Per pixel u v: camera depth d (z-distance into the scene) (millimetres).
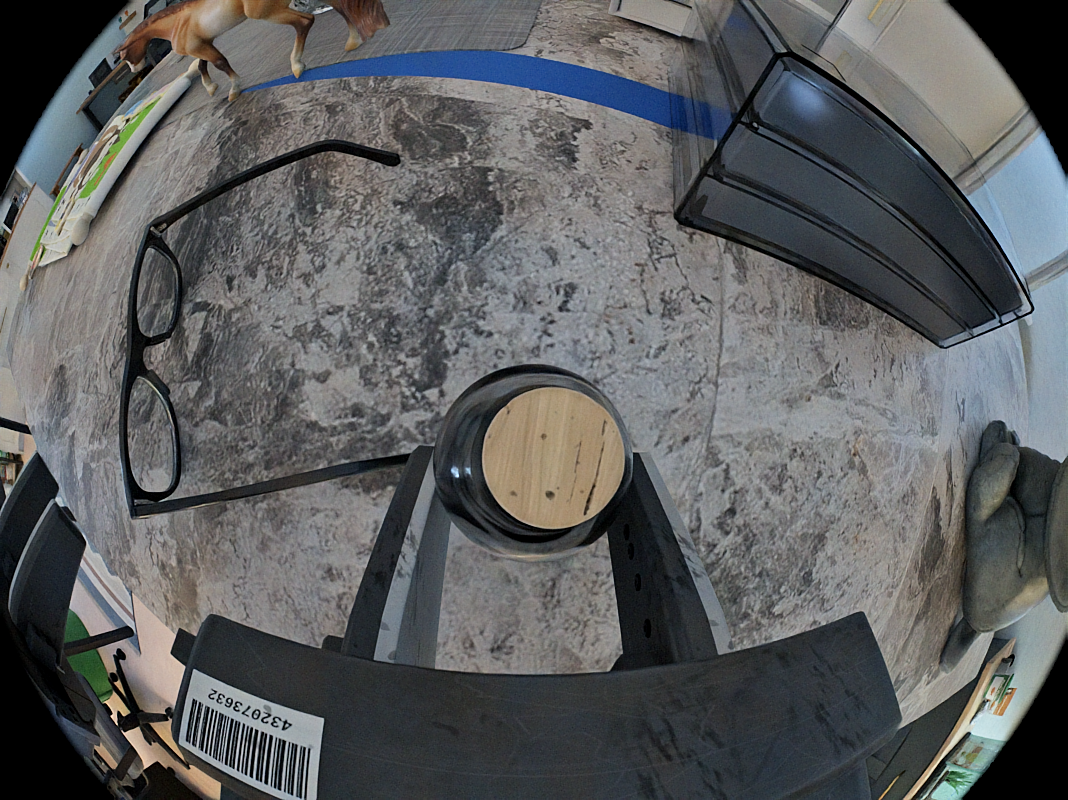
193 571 123
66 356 127
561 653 132
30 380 114
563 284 154
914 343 169
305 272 148
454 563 135
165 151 158
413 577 60
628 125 172
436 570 80
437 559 81
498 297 151
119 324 136
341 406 141
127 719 403
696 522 143
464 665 129
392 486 138
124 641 671
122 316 137
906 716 127
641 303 155
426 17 185
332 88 168
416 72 172
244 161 157
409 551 64
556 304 153
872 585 143
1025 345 397
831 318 163
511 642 132
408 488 79
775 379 155
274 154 158
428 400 144
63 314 130
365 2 116
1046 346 287
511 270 154
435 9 188
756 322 158
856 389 159
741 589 140
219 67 125
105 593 693
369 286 149
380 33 179
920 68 162
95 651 572
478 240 155
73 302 133
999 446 127
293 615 126
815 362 158
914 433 159
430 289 150
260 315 144
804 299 163
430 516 75
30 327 119
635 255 159
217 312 142
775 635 137
